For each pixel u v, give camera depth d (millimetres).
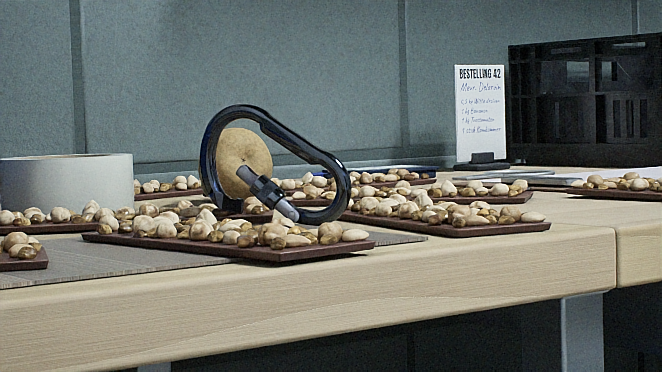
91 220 887
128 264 663
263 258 660
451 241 751
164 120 1406
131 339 600
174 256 694
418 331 1639
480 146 1558
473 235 770
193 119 1428
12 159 1021
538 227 789
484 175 1379
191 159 1429
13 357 565
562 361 823
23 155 1310
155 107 1399
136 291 601
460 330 1683
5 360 563
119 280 621
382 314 691
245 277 638
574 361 827
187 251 712
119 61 1372
